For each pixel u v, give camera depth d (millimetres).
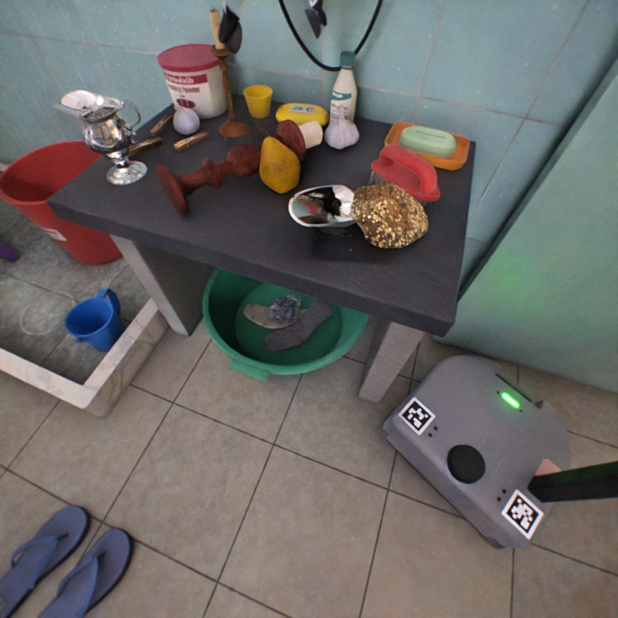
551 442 668
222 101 653
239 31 431
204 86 604
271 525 711
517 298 725
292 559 677
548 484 568
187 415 843
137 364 890
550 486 561
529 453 656
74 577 634
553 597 642
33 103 967
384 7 515
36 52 814
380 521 719
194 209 497
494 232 776
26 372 792
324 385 898
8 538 680
